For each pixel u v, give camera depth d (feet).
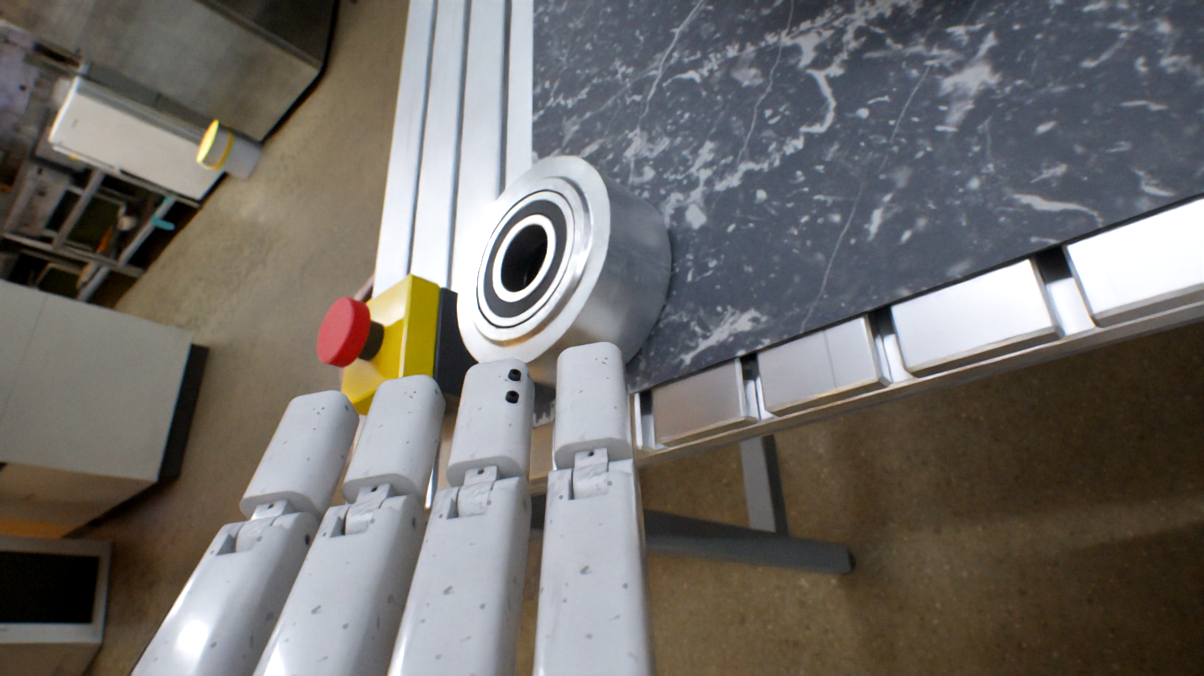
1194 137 0.642
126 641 9.855
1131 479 2.557
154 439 10.375
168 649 0.319
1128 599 2.460
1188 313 0.658
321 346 1.283
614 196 0.996
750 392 0.930
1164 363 2.595
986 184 0.764
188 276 14.134
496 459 0.393
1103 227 0.672
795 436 3.559
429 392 0.459
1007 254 0.725
